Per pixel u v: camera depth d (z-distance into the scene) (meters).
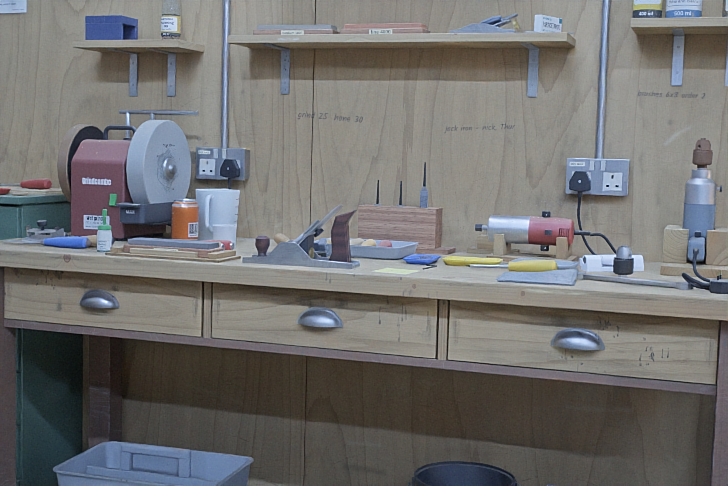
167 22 2.821
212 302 2.319
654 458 2.581
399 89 2.721
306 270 2.173
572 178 2.532
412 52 2.703
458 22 2.659
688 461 2.555
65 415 3.021
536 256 2.473
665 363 2.007
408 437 2.783
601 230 2.582
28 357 2.843
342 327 2.215
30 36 3.069
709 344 1.979
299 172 2.828
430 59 2.689
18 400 2.819
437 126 2.696
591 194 2.583
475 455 2.727
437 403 2.750
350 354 2.216
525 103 2.619
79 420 3.090
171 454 2.630
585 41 2.561
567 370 2.069
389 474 2.807
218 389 2.954
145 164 2.631
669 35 2.498
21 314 2.474
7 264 2.409
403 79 2.716
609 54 2.545
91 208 2.697
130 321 2.380
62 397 3.002
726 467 1.966
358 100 2.759
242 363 2.924
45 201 2.870
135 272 2.302
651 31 2.451
